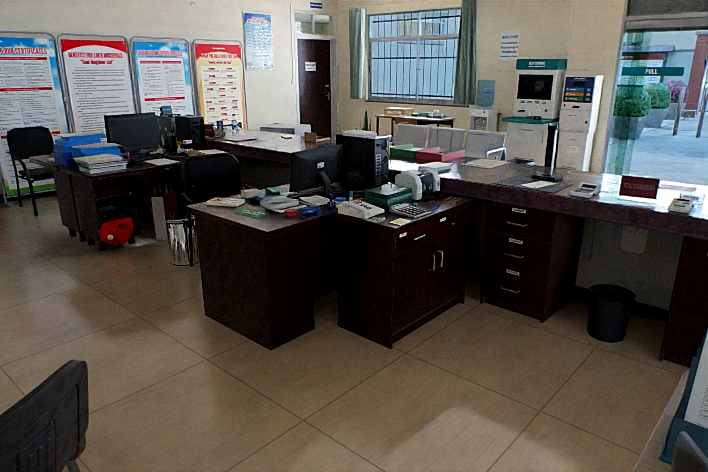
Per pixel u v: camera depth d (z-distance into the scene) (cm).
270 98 901.8
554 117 733.6
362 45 944.0
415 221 292.5
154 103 733.1
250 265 296.7
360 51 945.7
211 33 793.6
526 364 289.2
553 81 715.7
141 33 715.6
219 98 808.9
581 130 706.0
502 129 814.8
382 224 285.8
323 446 227.2
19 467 126.1
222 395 262.4
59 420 138.6
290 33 905.1
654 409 251.3
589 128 699.2
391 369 284.6
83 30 660.9
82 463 217.6
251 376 278.4
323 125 1031.7
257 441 230.3
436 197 344.0
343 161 381.0
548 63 713.5
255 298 301.2
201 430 237.2
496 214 336.9
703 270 266.0
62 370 139.5
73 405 145.3
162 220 489.7
